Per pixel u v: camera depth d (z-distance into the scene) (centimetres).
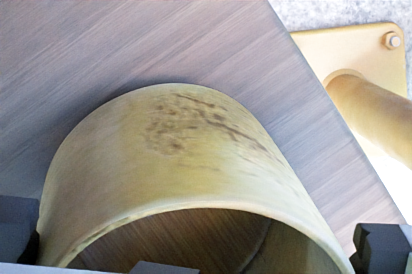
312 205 16.8
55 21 25.9
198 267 26.6
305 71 27.5
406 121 89.4
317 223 15.1
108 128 20.8
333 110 28.0
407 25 126.1
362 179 28.7
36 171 27.0
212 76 27.1
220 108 21.9
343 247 29.2
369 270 15.7
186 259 26.4
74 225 15.2
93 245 25.9
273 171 17.2
